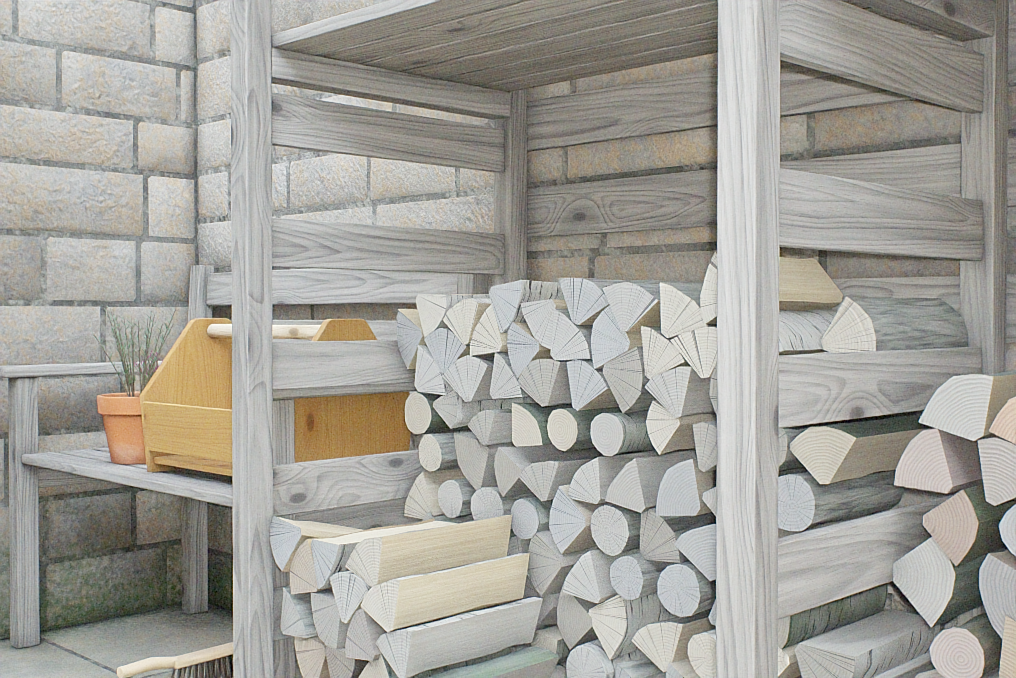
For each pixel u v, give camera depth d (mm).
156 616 2890
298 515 1953
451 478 1984
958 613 1384
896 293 1669
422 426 1941
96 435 2837
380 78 1924
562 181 2141
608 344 1655
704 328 1540
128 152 2888
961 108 1501
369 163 2531
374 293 2458
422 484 1946
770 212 1150
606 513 1668
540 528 1760
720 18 1156
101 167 2843
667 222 1950
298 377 1833
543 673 1693
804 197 1220
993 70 1523
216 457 2123
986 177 1531
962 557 1303
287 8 2726
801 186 1216
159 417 2245
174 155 2973
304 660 1745
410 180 2429
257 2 1756
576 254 2120
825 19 1246
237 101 1762
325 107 1863
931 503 1450
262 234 1767
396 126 1966
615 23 1640
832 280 1740
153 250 2937
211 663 2356
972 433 1289
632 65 1908
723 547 1162
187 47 2998
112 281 2863
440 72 1963
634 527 1651
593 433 1676
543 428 1760
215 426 2113
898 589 1673
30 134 2716
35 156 2726
